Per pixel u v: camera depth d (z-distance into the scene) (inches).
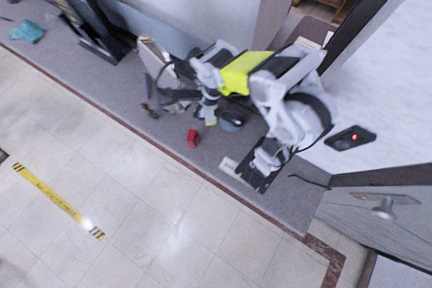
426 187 13.61
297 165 21.48
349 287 49.83
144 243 54.04
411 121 9.47
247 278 50.86
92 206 57.61
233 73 9.49
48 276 51.75
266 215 55.97
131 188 59.20
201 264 52.10
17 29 28.83
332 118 8.25
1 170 61.78
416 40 6.56
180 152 22.21
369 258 50.99
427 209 16.19
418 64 7.15
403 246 30.41
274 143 11.72
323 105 7.91
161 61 16.37
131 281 51.06
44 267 52.48
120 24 26.83
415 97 8.31
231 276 51.07
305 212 19.83
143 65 26.49
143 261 52.57
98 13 24.25
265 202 20.22
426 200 15.07
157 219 56.10
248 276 51.00
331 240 53.53
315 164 21.26
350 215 32.28
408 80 7.86
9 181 60.55
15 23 29.60
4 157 63.08
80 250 53.72
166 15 21.84
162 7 21.01
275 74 7.69
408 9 6.00
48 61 27.00
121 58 26.73
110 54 25.36
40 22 29.58
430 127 9.16
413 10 5.95
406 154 11.70
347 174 18.33
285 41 26.46
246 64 9.47
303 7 84.09
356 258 51.98
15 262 52.99
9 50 78.61
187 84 25.33
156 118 23.33
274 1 17.26
